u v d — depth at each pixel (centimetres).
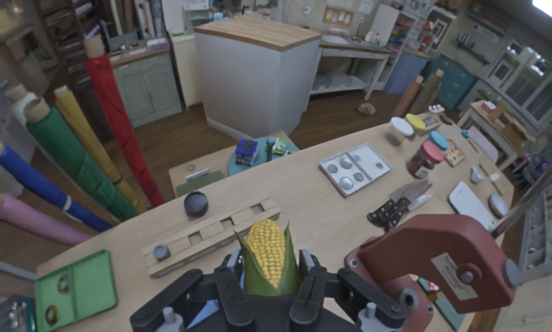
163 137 158.2
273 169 48.1
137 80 128.0
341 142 59.4
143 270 29.0
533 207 220.0
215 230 33.7
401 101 105.8
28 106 11.2
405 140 69.3
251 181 44.9
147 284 27.9
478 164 76.4
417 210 50.8
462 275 18.3
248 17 132.7
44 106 12.6
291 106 157.4
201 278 11.0
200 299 10.8
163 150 150.3
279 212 38.8
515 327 96.8
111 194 30.5
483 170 74.4
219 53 111.6
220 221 35.4
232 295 8.7
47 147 14.9
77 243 30.5
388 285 35.8
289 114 162.9
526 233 191.9
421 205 52.3
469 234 18.0
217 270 11.8
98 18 94.4
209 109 158.4
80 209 40.3
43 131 13.3
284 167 49.2
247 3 299.4
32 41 100.8
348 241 41.6
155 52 119.7
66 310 19.4
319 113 223.5
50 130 14.2
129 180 127.4
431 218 24.1
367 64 253.8
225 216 35.6
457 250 19.2
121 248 29.6
